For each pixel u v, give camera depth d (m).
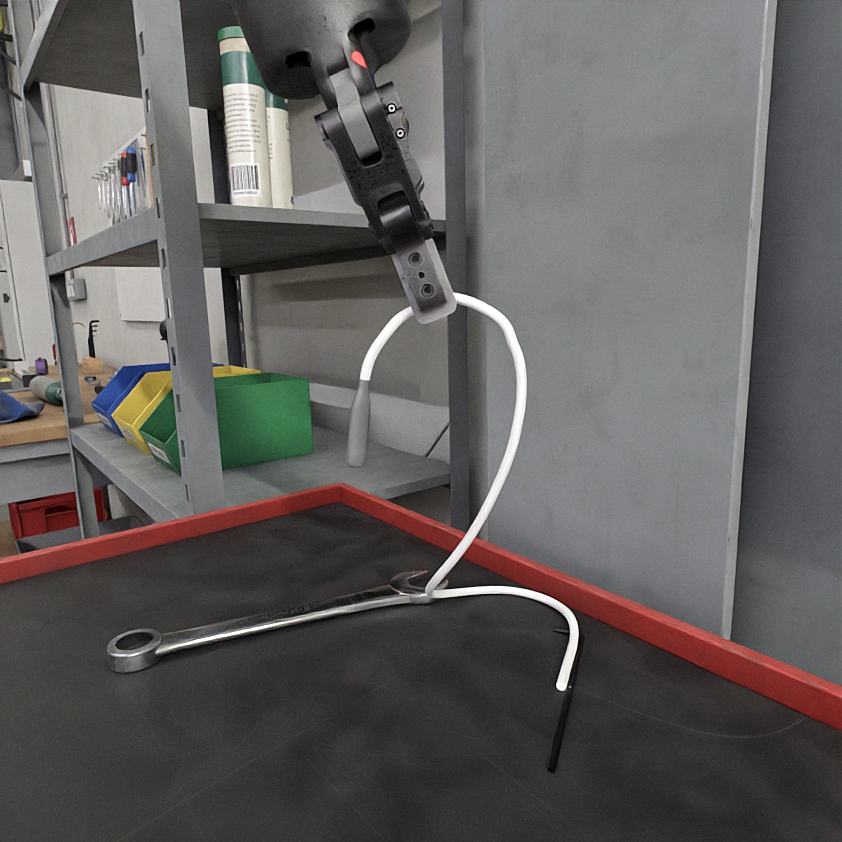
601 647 0.385
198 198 1.724
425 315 0.315
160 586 0.486
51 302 1.269
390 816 0.263
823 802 0.264
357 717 0.326
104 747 0.309
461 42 0.812
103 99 2.363
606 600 0.413
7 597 0.474
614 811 0.262
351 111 0.245
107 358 2.936
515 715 0.324
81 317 3.305
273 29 0.267
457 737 0.309
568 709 0.325
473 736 0.310
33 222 3.365
